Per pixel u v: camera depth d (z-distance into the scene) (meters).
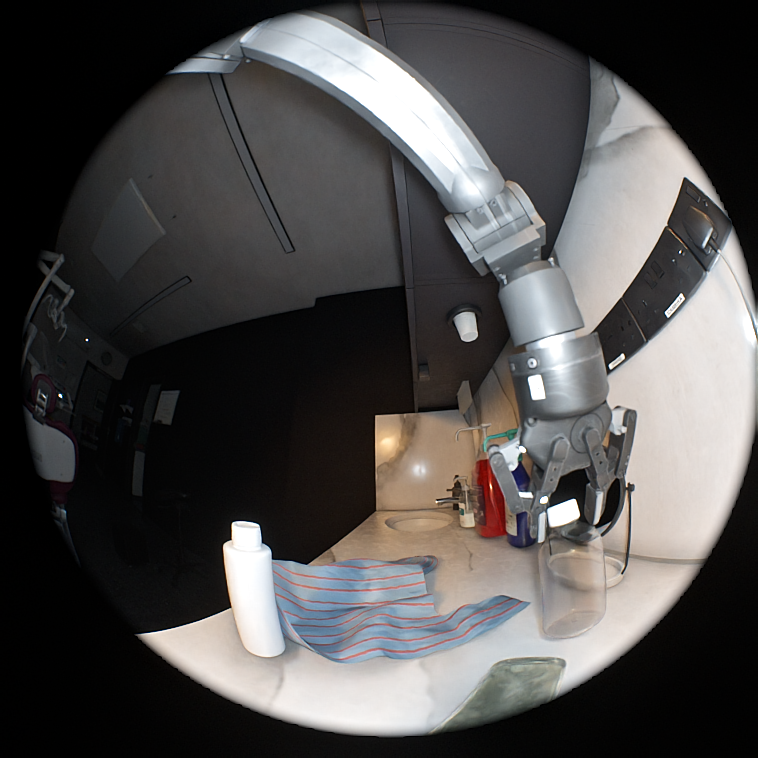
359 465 1.254
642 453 0.163
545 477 0.120
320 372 1.601
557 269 0.110
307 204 1.175
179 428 1.643
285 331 2.014
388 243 1.526
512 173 0.234
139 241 0.721
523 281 0.121
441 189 0.121
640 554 0.086
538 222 0.116
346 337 1.724
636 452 0.176
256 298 1.925
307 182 1.028
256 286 1.786
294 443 1.361
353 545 0.504
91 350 1.483
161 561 0.622
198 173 0.701
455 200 0.123
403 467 1.212
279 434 1.521
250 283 1.740
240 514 1.222
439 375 0.928
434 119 0.072
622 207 0.138
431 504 1.088
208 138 0.505
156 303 1.639
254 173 0.867
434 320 0.600
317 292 1.951
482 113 0.150
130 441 1.628
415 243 0.384
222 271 1.544
